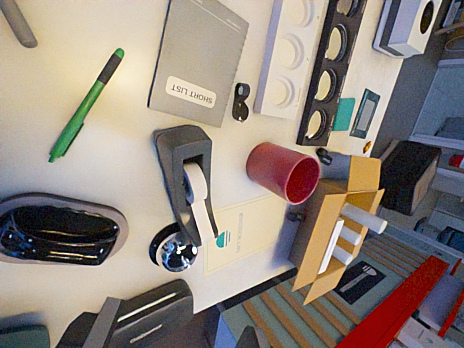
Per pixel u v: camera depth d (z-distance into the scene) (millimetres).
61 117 215
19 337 221
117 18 214
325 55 393
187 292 346
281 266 562
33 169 216
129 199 280
